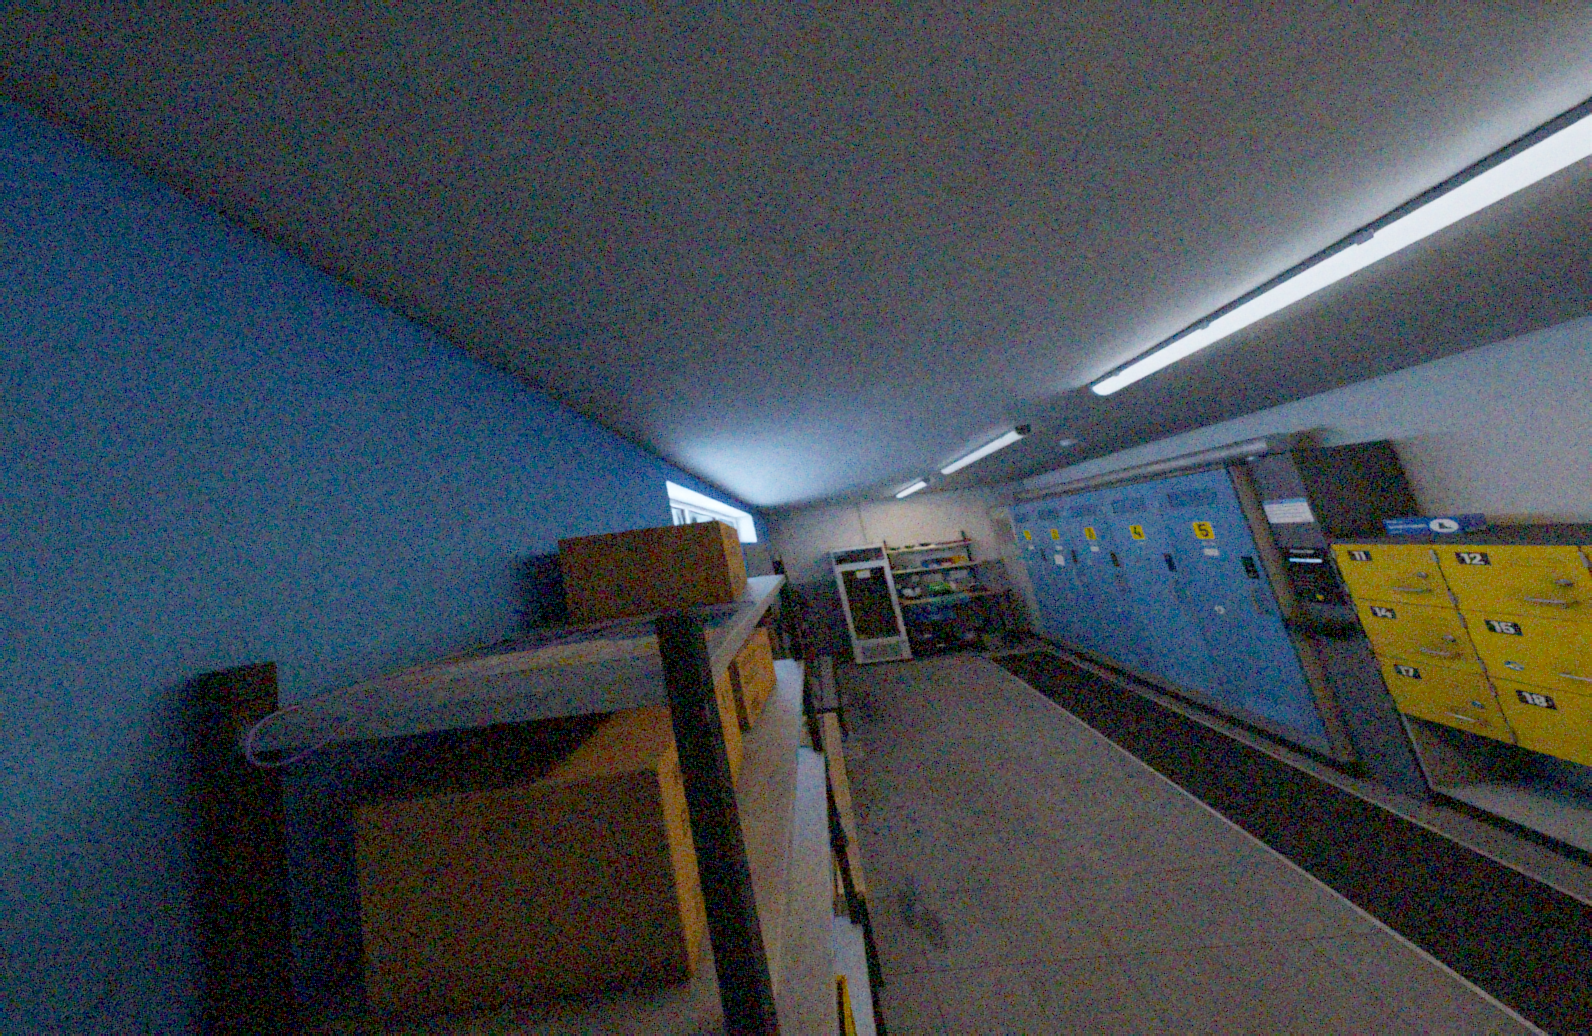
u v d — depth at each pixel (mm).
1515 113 536
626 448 1406
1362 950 1286
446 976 353
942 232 619
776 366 1007
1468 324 1369
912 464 2831
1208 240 724
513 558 764
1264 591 2170
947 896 1657
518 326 715
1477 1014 1104
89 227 357
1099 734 2674
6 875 262
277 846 350
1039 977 1326
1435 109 515
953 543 4996
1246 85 452
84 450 328
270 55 325
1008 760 2525
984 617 5144
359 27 316
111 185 375
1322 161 576
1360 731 1976
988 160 505
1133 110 464
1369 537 1829
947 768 2523
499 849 365
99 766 303
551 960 353
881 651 4652
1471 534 1592
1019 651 4507
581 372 910
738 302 728
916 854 1890
